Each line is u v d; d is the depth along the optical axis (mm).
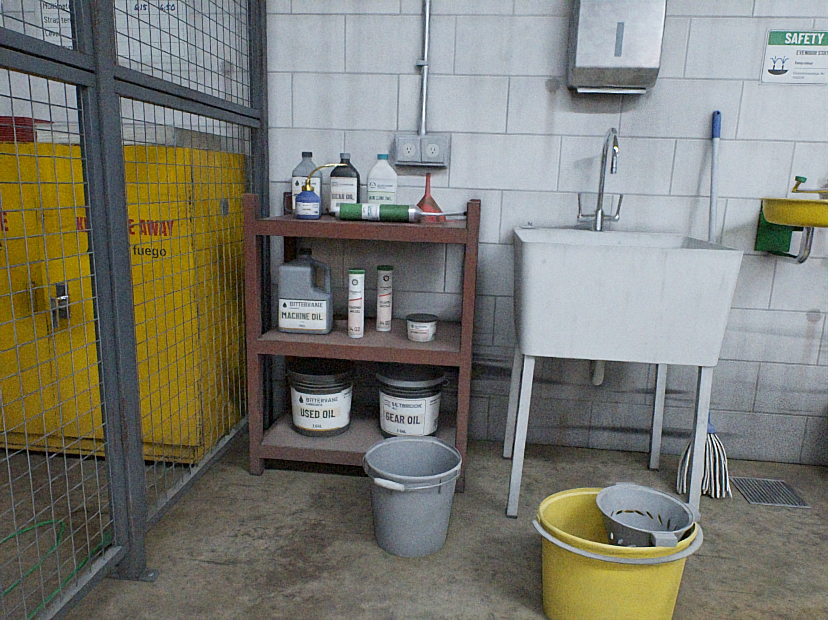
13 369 2168
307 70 2313
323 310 2145
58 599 1343
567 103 2237
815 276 2267
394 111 2310
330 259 2454
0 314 2129
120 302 1454
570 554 1407
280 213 2438
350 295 2113
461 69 2253
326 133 2354
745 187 2230
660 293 1739
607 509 1547
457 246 2388
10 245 2071
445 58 2251
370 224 1952
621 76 2096
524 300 1799
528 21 2195
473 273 1948
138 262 2034
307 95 2332
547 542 1463
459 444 2072
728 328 2340
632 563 1342
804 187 2209
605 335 1788
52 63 1199
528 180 2308
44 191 2018
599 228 2241
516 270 2059
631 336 1780
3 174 2022
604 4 2039
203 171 2047
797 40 2113
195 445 1951
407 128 2317
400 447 1905
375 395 2553
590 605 1412
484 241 2373
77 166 1988
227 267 2285
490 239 2369
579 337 1798
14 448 2255
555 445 2515
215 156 2131
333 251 2446
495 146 2296
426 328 2103
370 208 2044
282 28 2292
